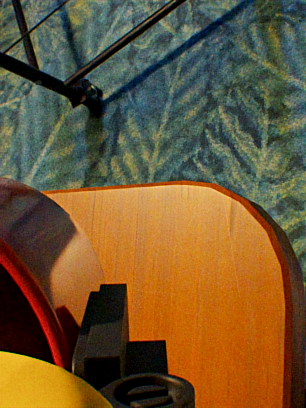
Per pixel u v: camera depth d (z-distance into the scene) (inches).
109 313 4.40
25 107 68.44
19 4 59.22
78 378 2.46
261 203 51.38
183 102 57.28
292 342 11.55
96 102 62.99
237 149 53.44
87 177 61.92
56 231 6.13
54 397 2.22
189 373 12.43
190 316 12.64
